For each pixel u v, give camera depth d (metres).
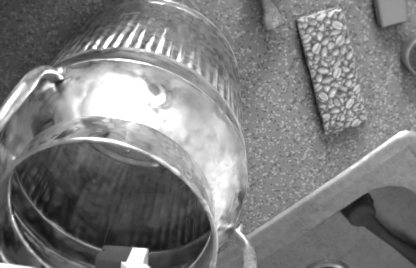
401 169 0.550
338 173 0.556
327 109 0.508
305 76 0.509
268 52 0.499
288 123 0.532
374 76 0.506
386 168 0.550
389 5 0.459
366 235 0.802
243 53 0.500
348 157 0.547
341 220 0.790
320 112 0.510
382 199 0.772
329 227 0.796
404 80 0.507
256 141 0.542
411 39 0.477
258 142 0.542
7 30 0.493
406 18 0.464
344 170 0.554
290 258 0.825
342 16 0.467
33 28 0.492
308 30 0.473
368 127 0.531
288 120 0.530
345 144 0.541
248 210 0.580
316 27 0.472
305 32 0.474
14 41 0.498
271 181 0.563
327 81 0.495
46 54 0.504
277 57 0.501
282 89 0.515
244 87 0.515
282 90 0.516
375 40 0.490
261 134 0.538
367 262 0.827
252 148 0.545
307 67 0.504
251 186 0.566
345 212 0.765
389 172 0.552
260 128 0.535
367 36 0.488
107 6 0.482
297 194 0.569
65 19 0.488
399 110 0.522
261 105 0.524
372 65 0.501
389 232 0.757
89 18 0.487
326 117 0.512
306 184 0.563
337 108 0.507
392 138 0.535
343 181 0.556
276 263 0.830
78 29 0.492
